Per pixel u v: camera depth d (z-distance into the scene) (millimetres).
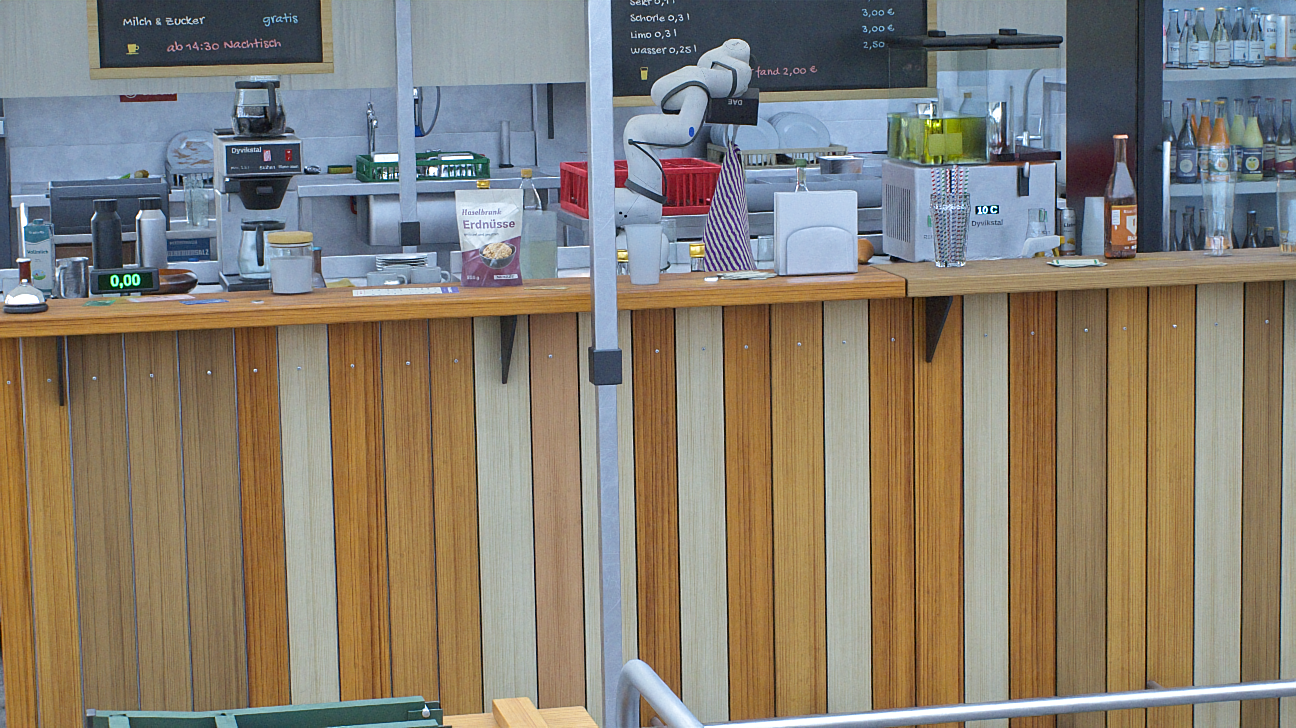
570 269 8308
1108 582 6254
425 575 5929
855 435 6085
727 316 5993
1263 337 6254
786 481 6067
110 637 5809
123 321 5545
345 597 5899
